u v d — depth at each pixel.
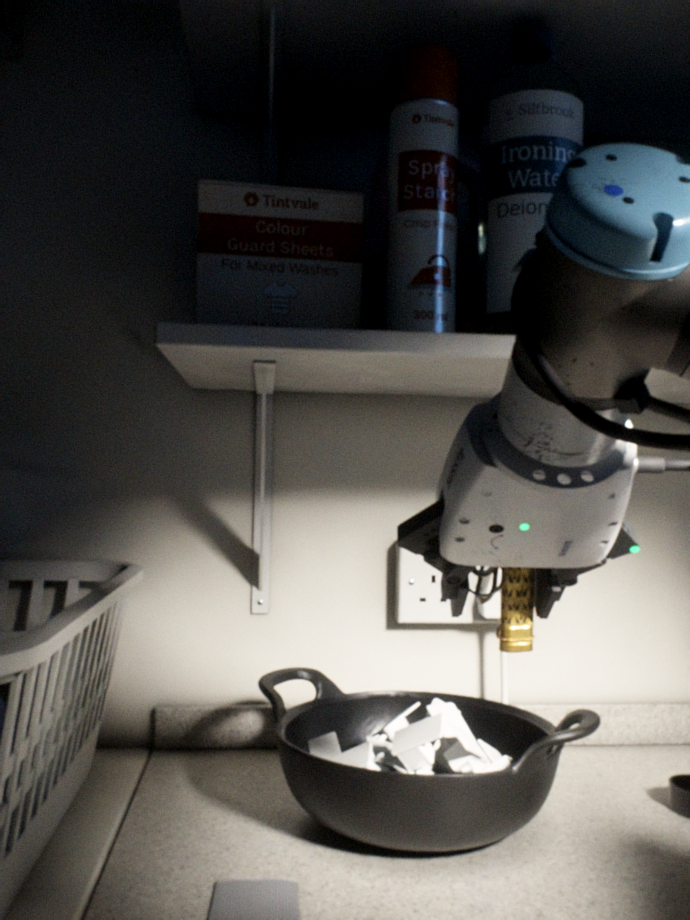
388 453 0.930
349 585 0.922
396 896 0.585
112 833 0.680
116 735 0.895
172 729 0.888
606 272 0.323
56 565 0.871
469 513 0.458
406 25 0.731
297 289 0.682
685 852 0.665
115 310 0.906
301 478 0.920
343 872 0.619
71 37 0.909
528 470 0.421
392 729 0.742
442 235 0.665
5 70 0.901
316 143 0.931
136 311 0.908
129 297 0.908
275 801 0.753
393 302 0.671
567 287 0.339
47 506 0.894
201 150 0.919
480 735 0.809
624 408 0.374
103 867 0.628
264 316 0.677
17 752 0.488
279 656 0.913
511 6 0.699
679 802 0.741
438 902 0.578
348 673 0.920
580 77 0.818
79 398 0.900
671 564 0.958
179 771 0.824
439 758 0.706
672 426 0.962
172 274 0.913
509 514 0.454
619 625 0.950
